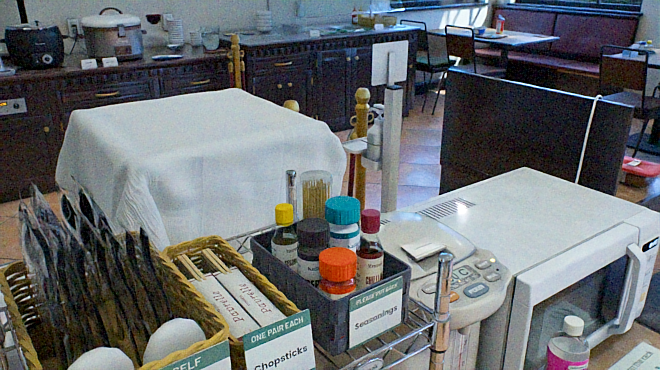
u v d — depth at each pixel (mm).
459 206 1196
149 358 514
